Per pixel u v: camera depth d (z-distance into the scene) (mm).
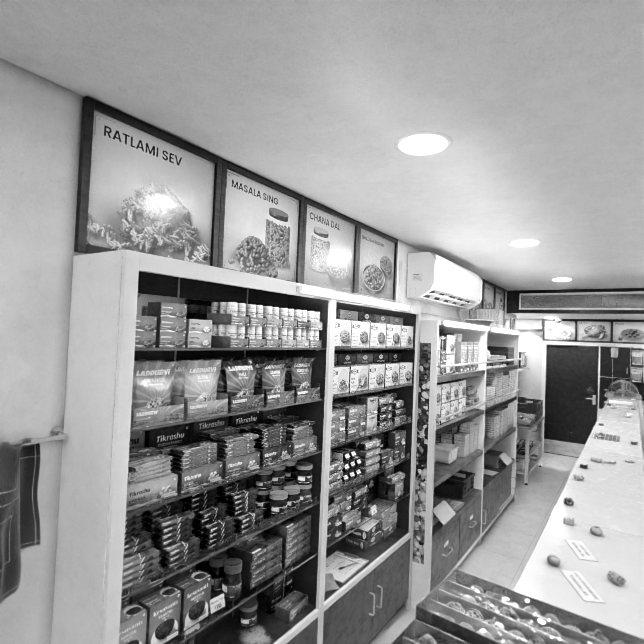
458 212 2710
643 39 1127
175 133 1778
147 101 1536
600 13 1045
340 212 2816
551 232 3100
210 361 1696
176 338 1559
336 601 2328
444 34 1138
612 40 1135
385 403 2852
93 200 1539
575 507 1628
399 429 3120
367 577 2599
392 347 2887
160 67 1333
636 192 2235
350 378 2464
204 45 1222
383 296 3336
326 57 1252
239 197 2106
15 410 1366
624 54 1187
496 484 4617
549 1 1015
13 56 1308
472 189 2290
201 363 1662
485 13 1060
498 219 2827
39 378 1420
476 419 4195
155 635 1502
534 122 1571
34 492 1373
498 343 5478
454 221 2918
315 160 1994
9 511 1269
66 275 1482
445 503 3442
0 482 1238
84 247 1504
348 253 2917
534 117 1537
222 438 1801
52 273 1447
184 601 1595
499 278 5422
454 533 3511
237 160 2032
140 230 1688
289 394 2041
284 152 1920
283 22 1119
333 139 1774
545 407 7763
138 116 1648
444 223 2978
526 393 8183
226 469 1736
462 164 1971
